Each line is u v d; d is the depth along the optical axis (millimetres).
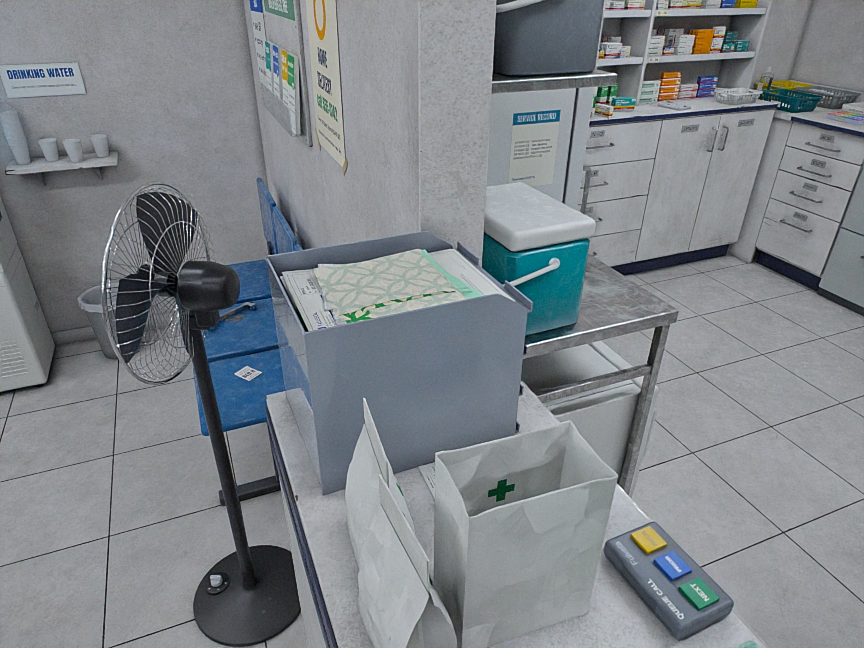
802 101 3340
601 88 3183
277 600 1711
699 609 684
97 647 1617
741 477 2177
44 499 2067
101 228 2747
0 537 1928
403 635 575
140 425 2405
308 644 1391
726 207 3602
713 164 3397
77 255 2762
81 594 1754
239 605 1691
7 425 2400
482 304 819
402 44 993
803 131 3294
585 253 1283
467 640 654
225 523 1982
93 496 2080
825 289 3358
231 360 2069
